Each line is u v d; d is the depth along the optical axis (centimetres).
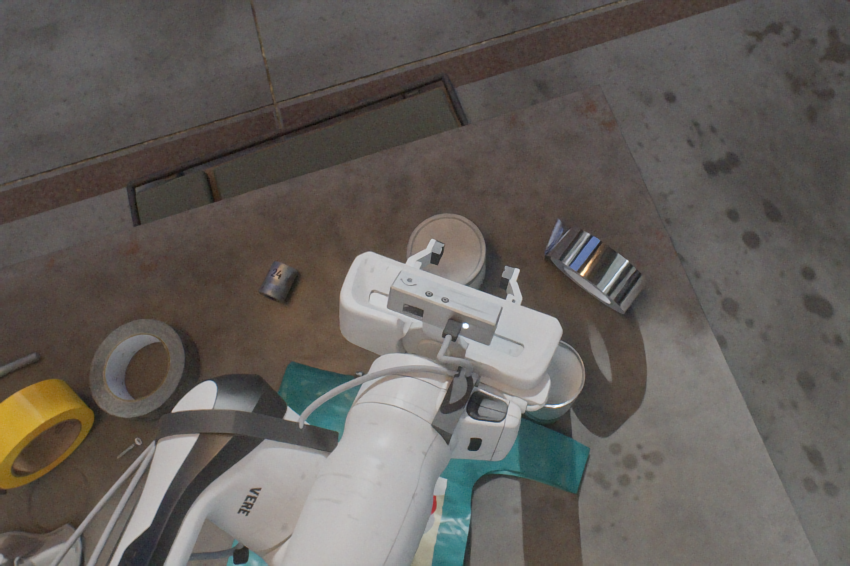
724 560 79.1
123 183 195.8
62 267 97.3
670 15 209.2
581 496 82.5
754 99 196.5
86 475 86.2
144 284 95.7
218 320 93.2
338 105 202.4
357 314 60.7
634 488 82.6
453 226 88.4
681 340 89.1
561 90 200.8
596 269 81.9
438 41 209.7
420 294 56.8
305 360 90.5
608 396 86.8
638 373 87.8
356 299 61.8
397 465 50.4
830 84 197.2
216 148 198.8
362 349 90.7
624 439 84.8
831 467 158.0
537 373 59.9
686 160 190.1
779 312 172.5
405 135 186.2
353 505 48.0
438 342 60.9
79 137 202.5
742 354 168.9
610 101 198.5
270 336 92.0
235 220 98.9
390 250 95.9
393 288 56.9
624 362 88.4
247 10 217.9
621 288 82.2
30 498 85.4
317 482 50.9
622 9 210.9
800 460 158.9
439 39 209.9
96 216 192.2
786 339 169.8
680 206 184.9
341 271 95.1
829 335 169.7
